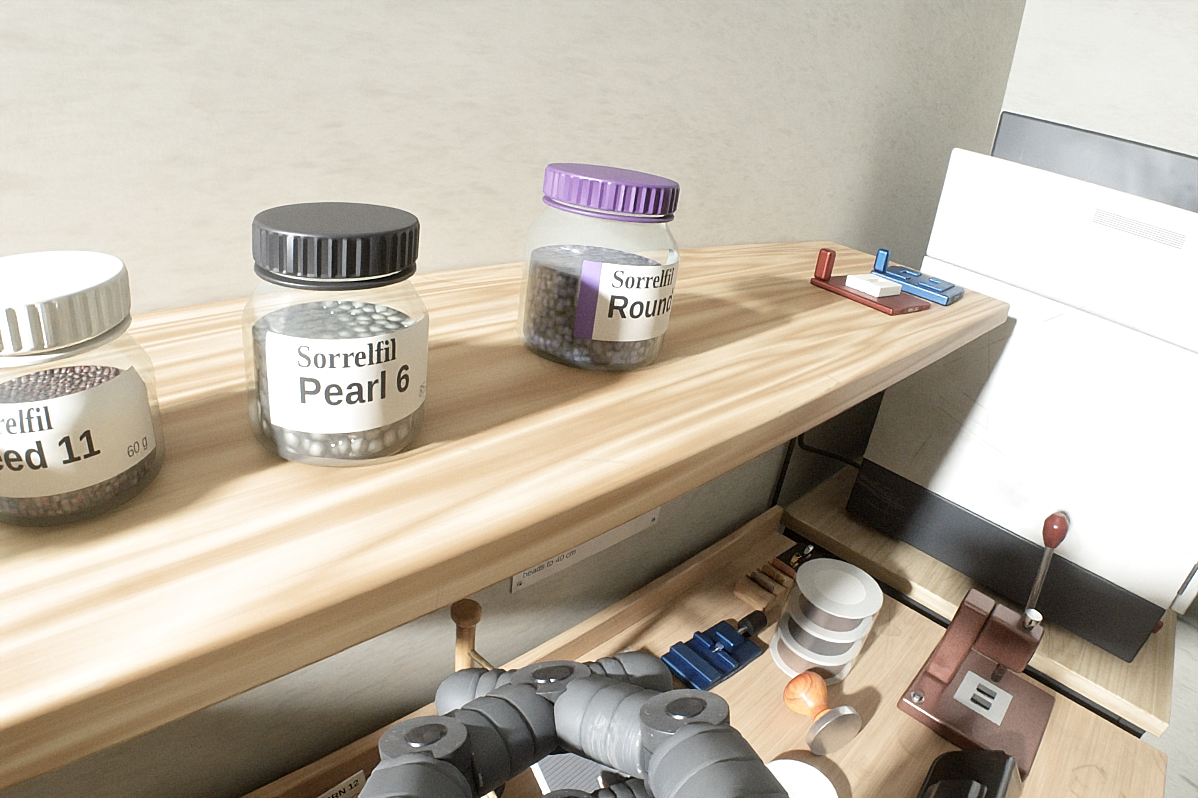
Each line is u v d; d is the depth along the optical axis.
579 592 0.703
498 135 0.413
